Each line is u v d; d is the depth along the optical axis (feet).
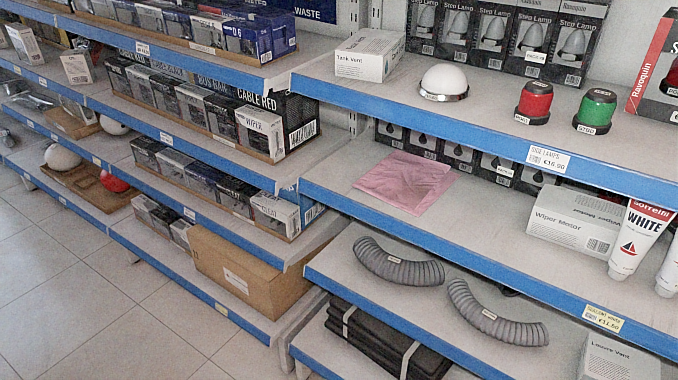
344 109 4.635
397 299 4.049
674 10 2.507
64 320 6.017
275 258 4.585
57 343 5.728
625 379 3.172
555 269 2.916
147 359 5.541
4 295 6.369
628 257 2.697
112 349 5.656
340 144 4.598
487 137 2.548
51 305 6.223
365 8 4.029
